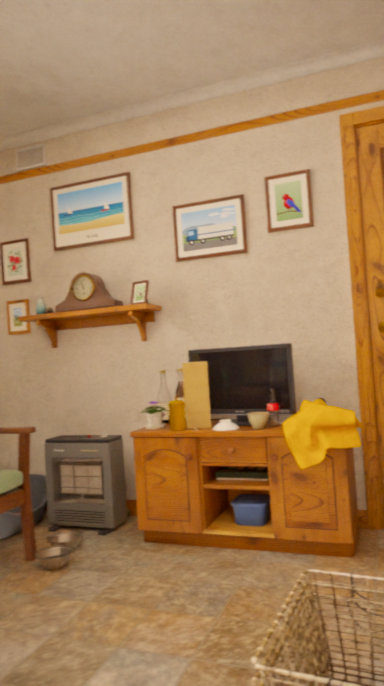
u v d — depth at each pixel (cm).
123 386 310.3
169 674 150.3
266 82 278.8
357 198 261.3
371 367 260.6
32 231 333.8
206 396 257.0
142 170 306.0
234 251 284.1
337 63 265.6
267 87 279.6
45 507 328.3
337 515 223.7
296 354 273.9
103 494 284.1
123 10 221.1
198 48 251.7
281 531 232.2
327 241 268.3
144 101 299.5
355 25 241.4
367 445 259.5
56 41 239.4
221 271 288.6
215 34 241.6
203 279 292.4
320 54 263.4
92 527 289.0
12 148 339.6
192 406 256.6
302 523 228.7
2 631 180.9
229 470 257.5
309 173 269.7
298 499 229.1
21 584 219.1
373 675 133.5
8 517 276.0
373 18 237.1
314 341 270.6
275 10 227.2
